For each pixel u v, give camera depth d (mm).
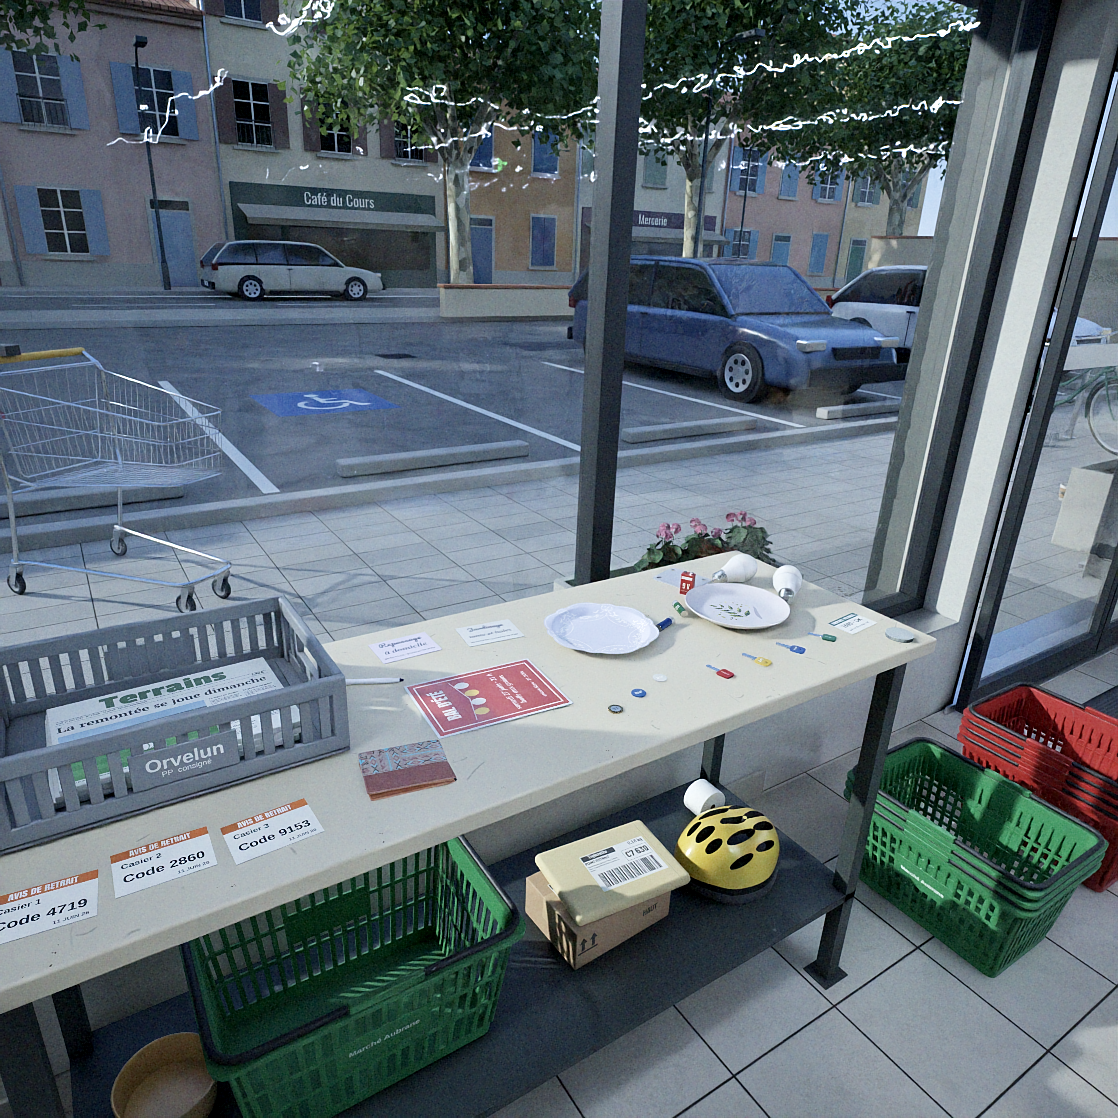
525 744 1097
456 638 1387
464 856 1394
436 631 1409
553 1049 1323
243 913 830
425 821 944
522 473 5426
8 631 3160
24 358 3352
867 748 1550
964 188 2464
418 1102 1234
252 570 3826
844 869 1655
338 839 910
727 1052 1593
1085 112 2132
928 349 2653
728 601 1558
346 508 4767
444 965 1166
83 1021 1267
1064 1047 1628
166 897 822
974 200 2445
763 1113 1482
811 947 1843
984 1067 1582
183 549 3620
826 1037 1631
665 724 1156
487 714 1160
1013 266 2353
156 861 867
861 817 1593
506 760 1061
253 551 4060
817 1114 1484
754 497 5281
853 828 1615
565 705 1192
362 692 1210
